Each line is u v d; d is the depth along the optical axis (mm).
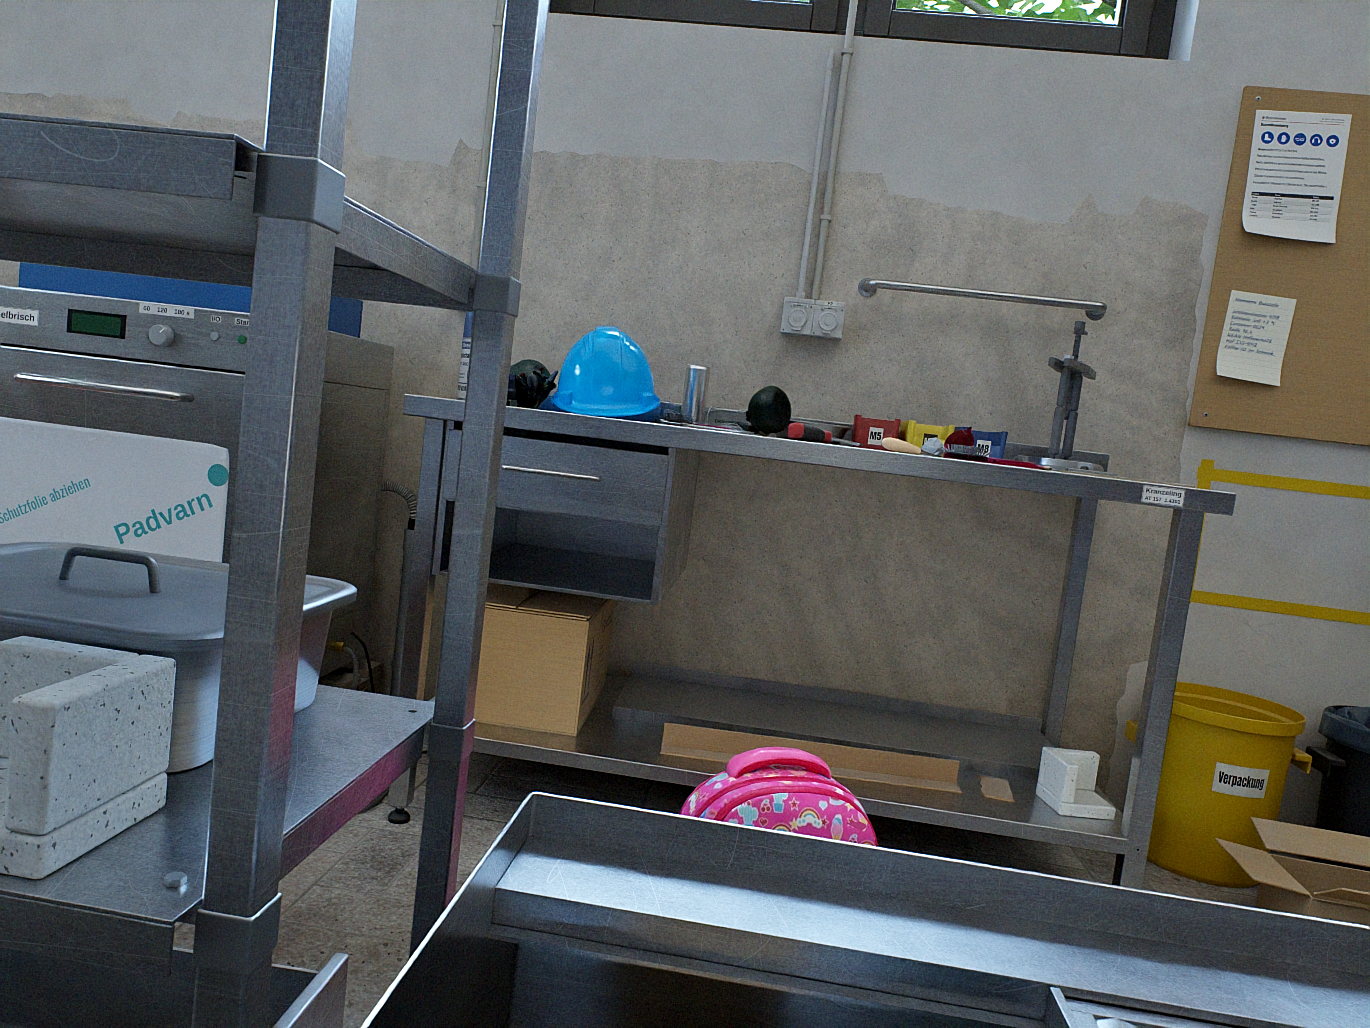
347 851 1792
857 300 2420
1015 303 2377
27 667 610
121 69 2595
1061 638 2326
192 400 1829
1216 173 2307
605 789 2245
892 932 780
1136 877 1777
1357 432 2295
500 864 785
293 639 527
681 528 2114
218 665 696
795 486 2470
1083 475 1699
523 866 817
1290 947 810
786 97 2406
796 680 2505
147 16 2577
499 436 861
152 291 1903
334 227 511
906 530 2446
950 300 2394
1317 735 2371
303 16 482
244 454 502
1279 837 1961
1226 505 1676
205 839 596
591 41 2450
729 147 2430
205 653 679
